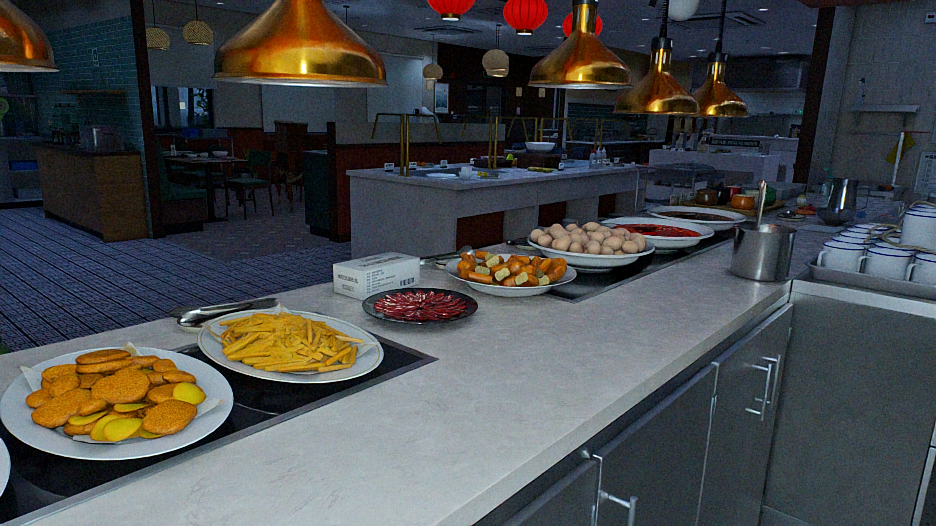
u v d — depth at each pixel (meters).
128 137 6.307
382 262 1.578
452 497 0.741
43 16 7.456
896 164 5.283
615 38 8.851
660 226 2.340
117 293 4.458
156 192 6.251
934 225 1.790
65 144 6.857
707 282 1.768
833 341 1.792
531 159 5.375
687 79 13.803
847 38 5.331
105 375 0.969
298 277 5.024
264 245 6.164
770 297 1.676
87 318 3.921
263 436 0.867
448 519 0.711
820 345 1.817
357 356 1.093
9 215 7.382
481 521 0.766
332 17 1.020
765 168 9.017
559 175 4.998
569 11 6.716
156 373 0.961
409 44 13.110
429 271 1.800
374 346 1.137
